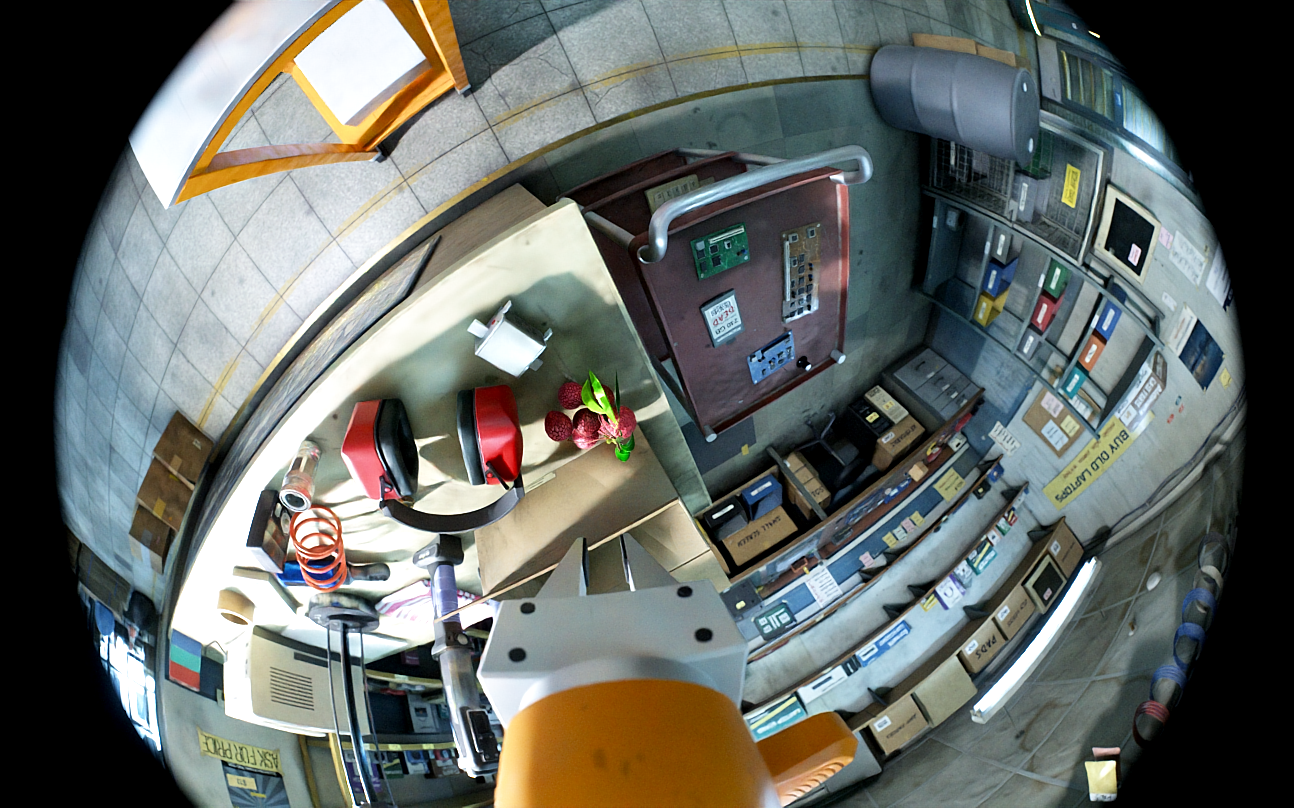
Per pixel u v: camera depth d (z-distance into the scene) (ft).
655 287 1.670
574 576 0.550
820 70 2.760
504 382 1.146
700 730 0.200
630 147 3.057
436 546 1.427
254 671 1.048
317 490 1.040
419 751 2.991
